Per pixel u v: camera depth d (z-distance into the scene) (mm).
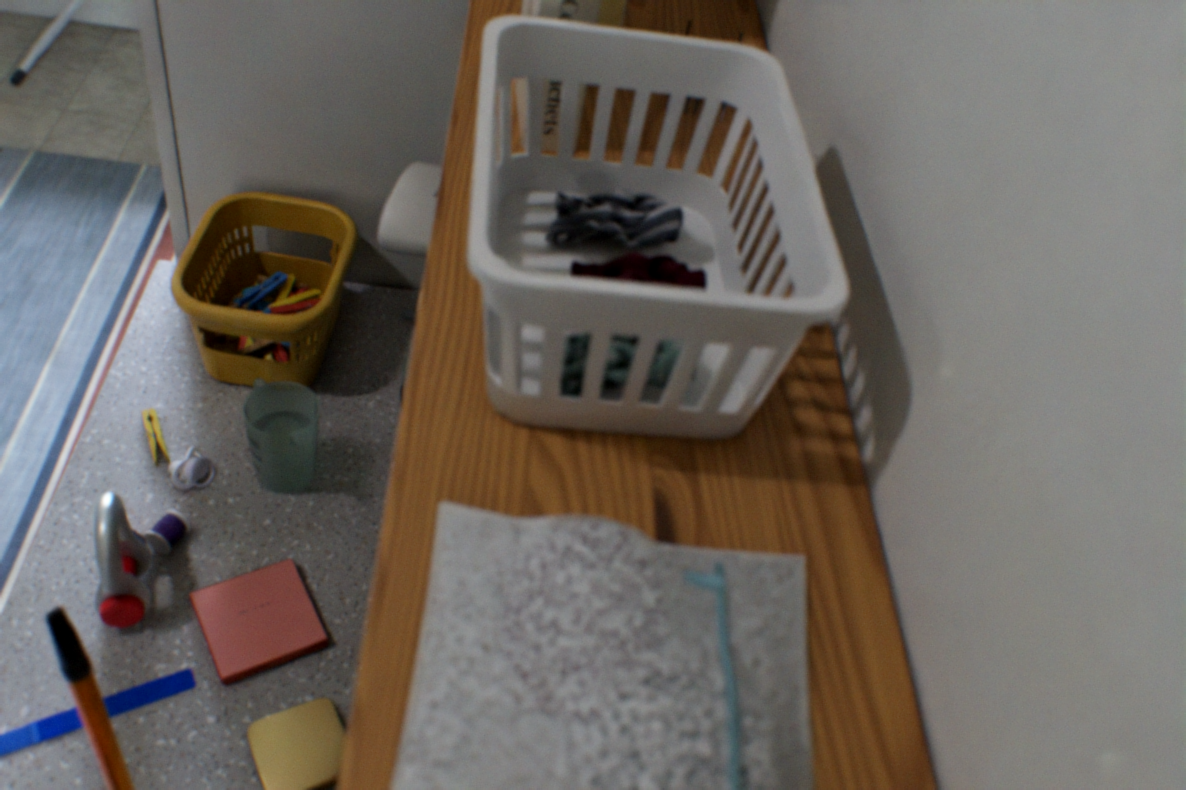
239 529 1033
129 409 1113
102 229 2626
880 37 677
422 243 967
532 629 465
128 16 3245
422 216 964
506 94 690
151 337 1187
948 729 489
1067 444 417
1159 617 353
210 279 1161
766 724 455
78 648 653
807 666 520
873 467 612
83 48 3159
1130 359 383
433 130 1150
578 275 665
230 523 1036
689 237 737
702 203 753
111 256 2565
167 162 1183
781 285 602
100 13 3238
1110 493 386
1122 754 364
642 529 562
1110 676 375
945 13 579
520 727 444
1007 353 472
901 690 519
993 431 477
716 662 473
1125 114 402
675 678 464
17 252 2525
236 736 893
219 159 1178
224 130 1151
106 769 760
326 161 1179
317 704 909
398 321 1265
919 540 541
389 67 1097
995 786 443
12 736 864
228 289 1217
